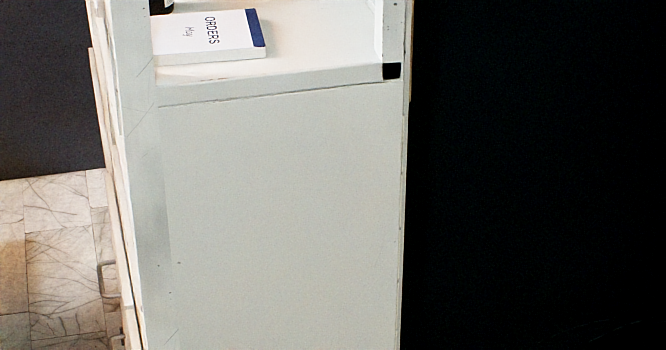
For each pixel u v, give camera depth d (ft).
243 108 4.140
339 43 4.290
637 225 6.960
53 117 11.039
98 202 10.948
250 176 4.292
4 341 9.309
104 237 10.486
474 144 6.388
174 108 4.079
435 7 5.901
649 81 6.433
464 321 7.041
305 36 4.338
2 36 10.504
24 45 10.598
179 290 4.485
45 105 10.956
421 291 6.842
